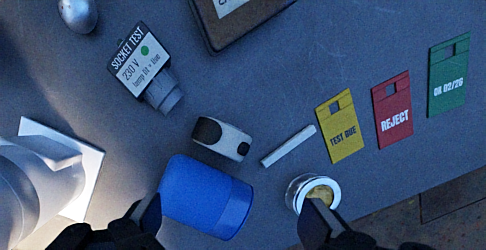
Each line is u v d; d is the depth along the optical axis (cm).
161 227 41.5
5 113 34.0
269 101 34.5
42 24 30.3
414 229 134.8
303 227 13.2
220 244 43.1
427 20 31.4
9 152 22.8
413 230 135.0
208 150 36.8
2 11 29.7
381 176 39.2
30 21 30.2
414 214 131.2
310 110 35.1
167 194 30.5
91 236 10.8
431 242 138.4
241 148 30.3
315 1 30.3
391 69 33.4
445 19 31.4
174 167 30.3
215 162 37.5
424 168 38.9
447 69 33.4
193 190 30.4
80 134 35.4
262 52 32.2
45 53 31.5
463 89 34.4
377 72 33.5
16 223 19.7
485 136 37.3
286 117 35.3
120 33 30.9
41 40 30.9
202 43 31.6
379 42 32.1
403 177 39.4
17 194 20.1
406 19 31.3
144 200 13.4
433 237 137.2
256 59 32.5
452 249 140.7
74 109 34.1
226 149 30.4
